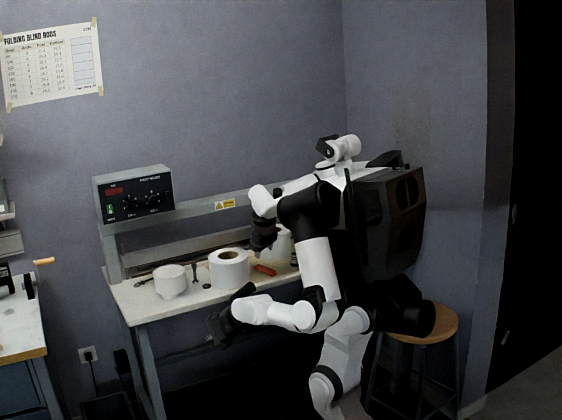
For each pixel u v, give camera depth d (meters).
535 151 6.501
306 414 2.251
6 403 1.501
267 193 1.816
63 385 2.308
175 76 2.201
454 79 1.954
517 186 5.927
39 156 2.008
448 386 2.346
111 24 2.005
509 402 2.395
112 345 2.384
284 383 2.748
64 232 2.142
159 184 1.974
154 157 2.255
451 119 2.022
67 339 2.265
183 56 2.193
